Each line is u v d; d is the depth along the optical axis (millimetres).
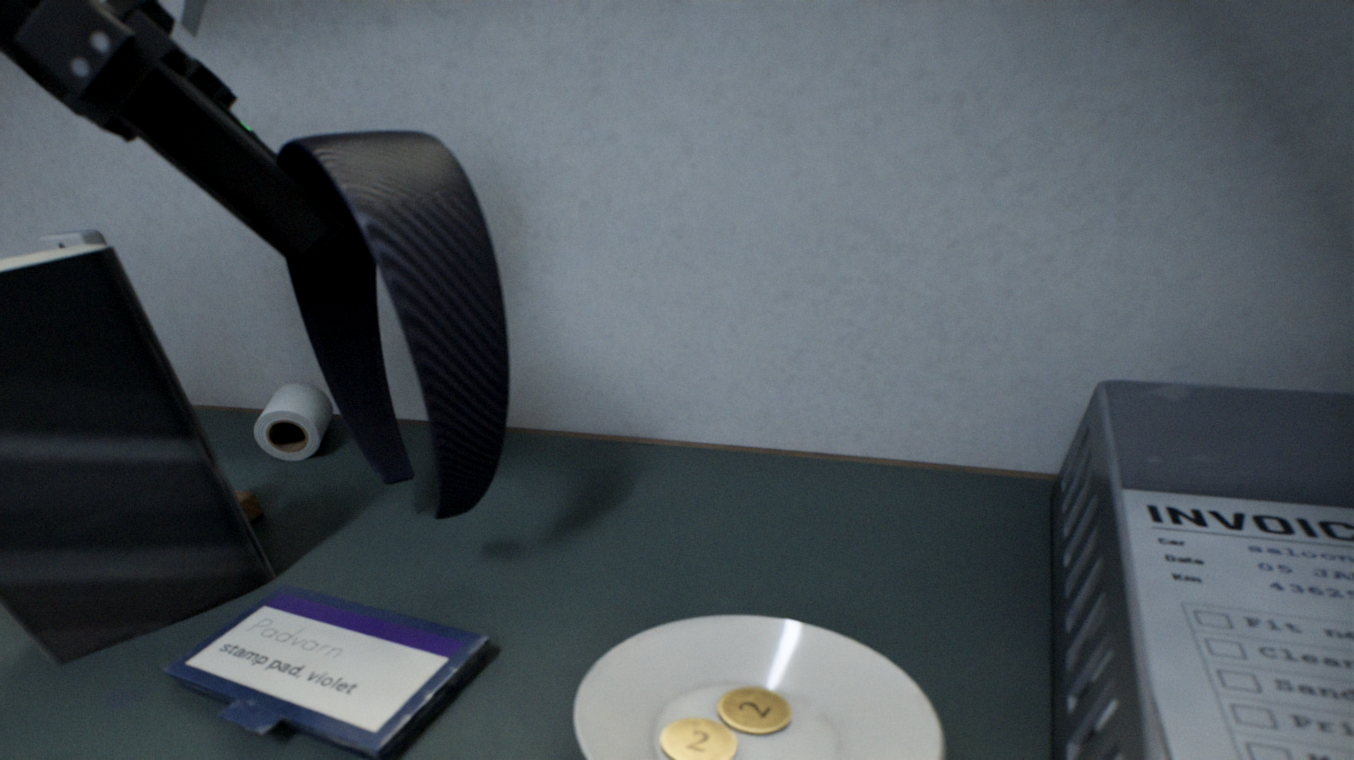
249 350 545
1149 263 293
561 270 401
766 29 288
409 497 416
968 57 270
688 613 301
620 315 406
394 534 383
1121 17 246
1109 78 258
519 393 475
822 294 355
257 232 256
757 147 320
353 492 429
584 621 305
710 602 306
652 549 344
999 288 322
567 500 392
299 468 467
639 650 259
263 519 414
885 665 236
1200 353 308
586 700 239
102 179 480
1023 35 259
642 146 338
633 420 454
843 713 237
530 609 316
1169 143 264
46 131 469
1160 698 218
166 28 253
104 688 304
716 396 419
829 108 299
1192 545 278
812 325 368
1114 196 282
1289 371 299
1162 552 277
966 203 304
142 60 211
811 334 371
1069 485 306
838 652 247
